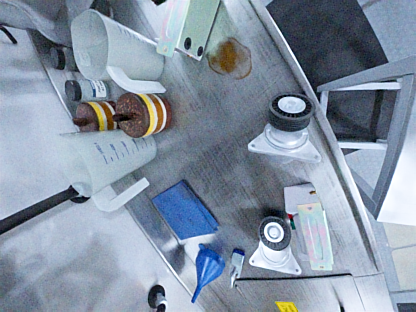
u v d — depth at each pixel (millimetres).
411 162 240
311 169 244
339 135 879
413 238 856
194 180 355
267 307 399
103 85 356
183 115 309
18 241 221
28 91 316
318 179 245
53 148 322
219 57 244
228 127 279
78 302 248
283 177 268
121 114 258
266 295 383
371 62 701
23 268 211
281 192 279
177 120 319
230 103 263
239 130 273
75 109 382
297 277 329
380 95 730
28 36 346
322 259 207
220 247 398
